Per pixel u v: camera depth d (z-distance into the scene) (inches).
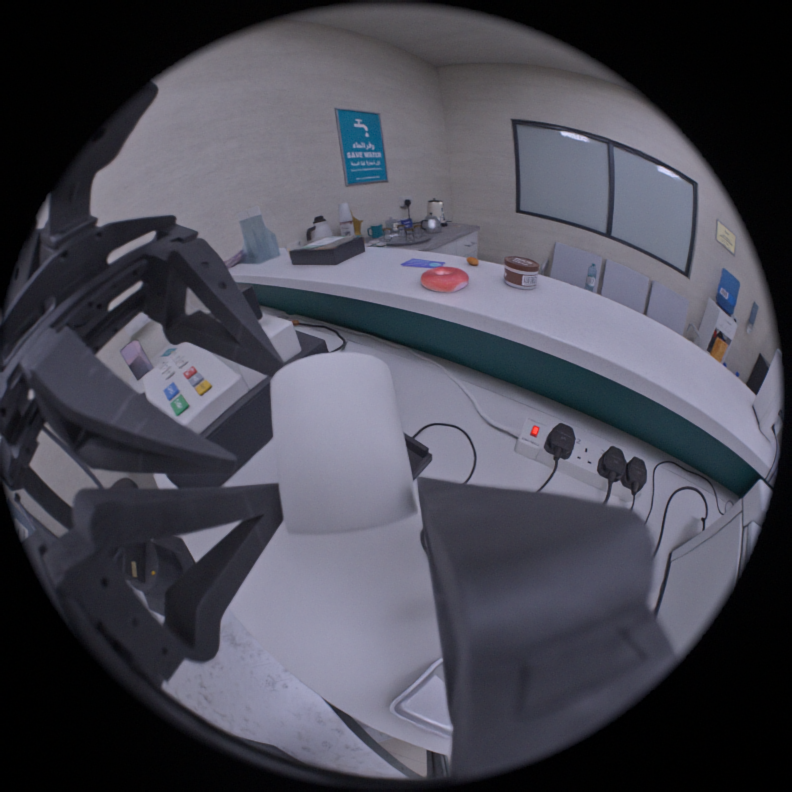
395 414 3.90
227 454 2.84
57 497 5.55
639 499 12.28
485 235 97.14
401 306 18.41
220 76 12.82
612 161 41.81
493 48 21.23
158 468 2.52
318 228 49.19
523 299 16.26
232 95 19.01
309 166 43.75
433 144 69.63
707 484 9.98
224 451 2.82
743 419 5.52
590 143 42.91
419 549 13.49
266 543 3.05
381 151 55.58
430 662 8.61
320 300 30.43
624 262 64.85
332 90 32.80
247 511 2.85
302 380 3.46
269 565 13.06
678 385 9.16
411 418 20.37
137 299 3.53
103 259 2.33
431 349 25.21
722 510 7.28
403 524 14.69
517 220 84.17
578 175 56.91
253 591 11.74
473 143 69.57
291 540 14.29
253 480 17.51
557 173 61.99
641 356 11.21
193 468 2.75
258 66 16.02
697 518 8.70
